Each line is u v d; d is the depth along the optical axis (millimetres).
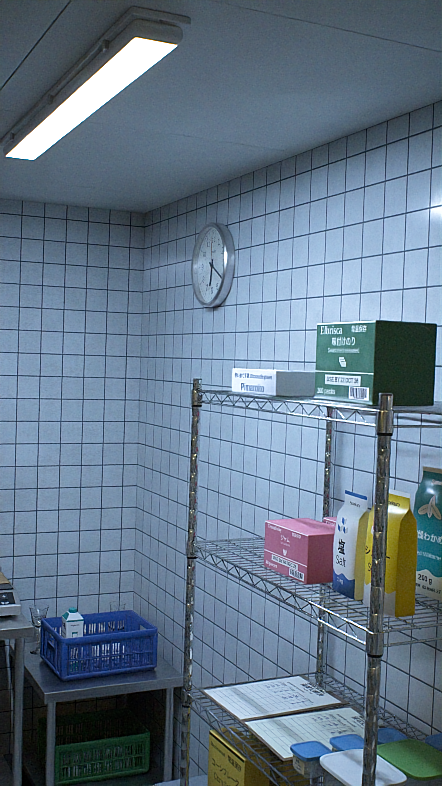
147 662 3599
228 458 3245
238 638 3151
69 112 2229
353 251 2532
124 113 2409
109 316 4020
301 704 2322
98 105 2159
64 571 3990
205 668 3400
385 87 2102
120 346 4049
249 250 3117
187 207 3622
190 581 2396
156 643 3606
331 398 1946
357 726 2189
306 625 2734
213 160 2945
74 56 1957
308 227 2758
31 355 3880
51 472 3943
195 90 2181
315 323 2713
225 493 3264
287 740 2094
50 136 2481
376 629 1627
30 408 3890
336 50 1865
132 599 4133
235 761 2268
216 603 3320
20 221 3831
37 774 3609
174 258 3739
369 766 1637
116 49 1773
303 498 2762
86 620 3772
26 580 3919
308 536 1962
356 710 2295
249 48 1872
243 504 3131
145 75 2076
